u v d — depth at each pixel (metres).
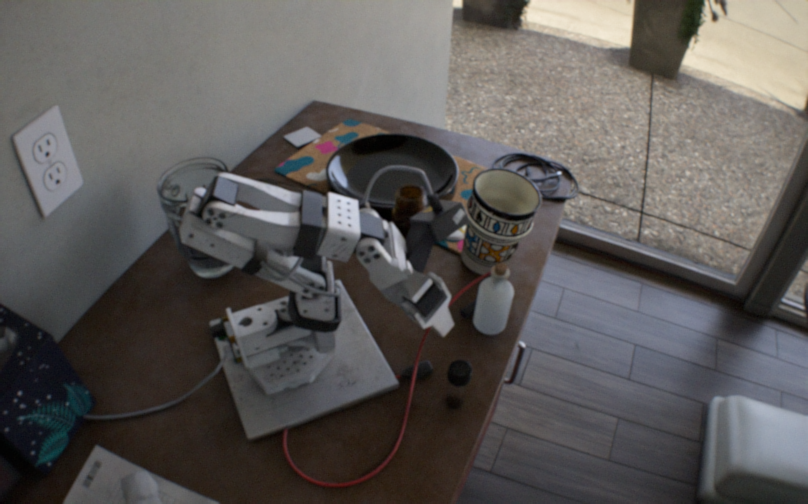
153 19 0.595
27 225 0.515
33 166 0.495
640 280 1.910
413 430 0.545
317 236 0.454
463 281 0.699
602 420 1.491
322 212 0.480
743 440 1.233
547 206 0.816
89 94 0.546
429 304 0.525
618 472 1.364
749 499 1.170
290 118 0.993
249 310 0.547
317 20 0.956
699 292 1.867
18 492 0.447
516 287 0.693
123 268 0.696
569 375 1.611
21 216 0.503
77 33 0.493
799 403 1.478
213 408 0.554
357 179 0.828
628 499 1.301
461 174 0.862
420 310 0.521
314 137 0.932
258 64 0.842
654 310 1.803
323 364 0.583
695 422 1.466
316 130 0.961
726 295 1.849
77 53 0.505
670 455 1.391
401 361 0.608
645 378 1.595
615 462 1.390
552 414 1.512
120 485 0.475
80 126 0.550
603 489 1.329
